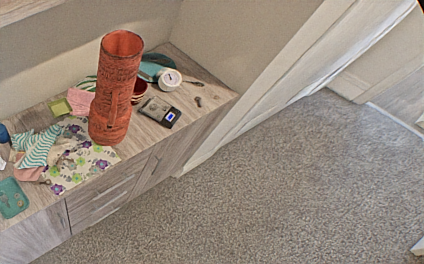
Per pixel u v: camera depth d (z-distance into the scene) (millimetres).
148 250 1506
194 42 1061
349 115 1878
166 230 1555
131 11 912
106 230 1576
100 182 927
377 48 1704
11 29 725
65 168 872
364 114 1874
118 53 685
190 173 1726
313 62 1198
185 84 1026
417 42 1534
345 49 1353
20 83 906
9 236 864
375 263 1412
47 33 799
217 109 991
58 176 859
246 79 946
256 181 1673
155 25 1042
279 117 1904
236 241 1501
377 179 1637
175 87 979
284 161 1731
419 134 1771
